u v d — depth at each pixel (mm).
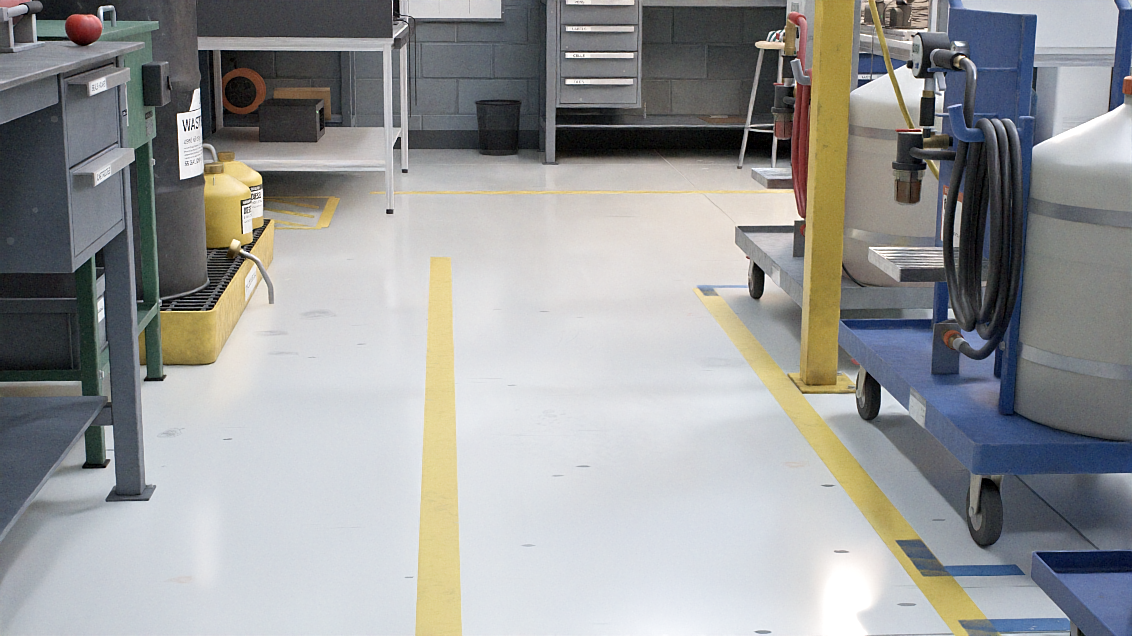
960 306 3160
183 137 4347
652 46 9132
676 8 9100
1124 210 2882
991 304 3003
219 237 5141
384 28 6658
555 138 9204
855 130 4362
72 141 2680
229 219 5144
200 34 6628
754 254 4890
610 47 8441
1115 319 2925
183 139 4348
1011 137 2989
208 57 8476
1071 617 2373
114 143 3049
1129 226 2881
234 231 5163
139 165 4004
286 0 6615
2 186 2634
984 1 5958
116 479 3220
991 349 3143
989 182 2960
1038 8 5978
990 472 2882
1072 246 2954
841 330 3826
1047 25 5994
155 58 4225
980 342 3744
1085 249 2935
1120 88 3759
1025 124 3023
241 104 8662
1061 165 2964
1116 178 2881
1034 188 3031
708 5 8436
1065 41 6012
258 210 5527
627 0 8361
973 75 3082
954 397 3270
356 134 7785
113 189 3006
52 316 3414
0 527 2482
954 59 3183
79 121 2733
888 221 4310
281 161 6772
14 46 2769
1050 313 3013
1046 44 6009
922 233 4277
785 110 5030
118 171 3054
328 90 8682
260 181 5532
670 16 9103
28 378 3410
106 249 3119
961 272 3137
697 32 9133
